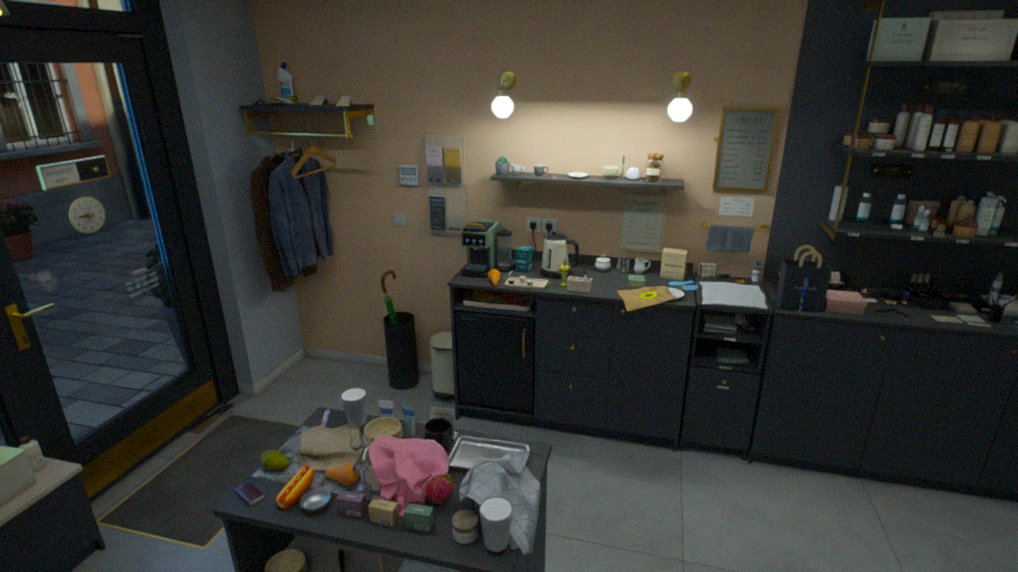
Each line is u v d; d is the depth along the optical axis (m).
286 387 3.772
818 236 2.969
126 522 2.658
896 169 2.753
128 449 2.947
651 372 2.982
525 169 3.262
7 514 2.093
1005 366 2.530
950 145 2.502
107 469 2.840
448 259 3.592
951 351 2.566
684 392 3.135
